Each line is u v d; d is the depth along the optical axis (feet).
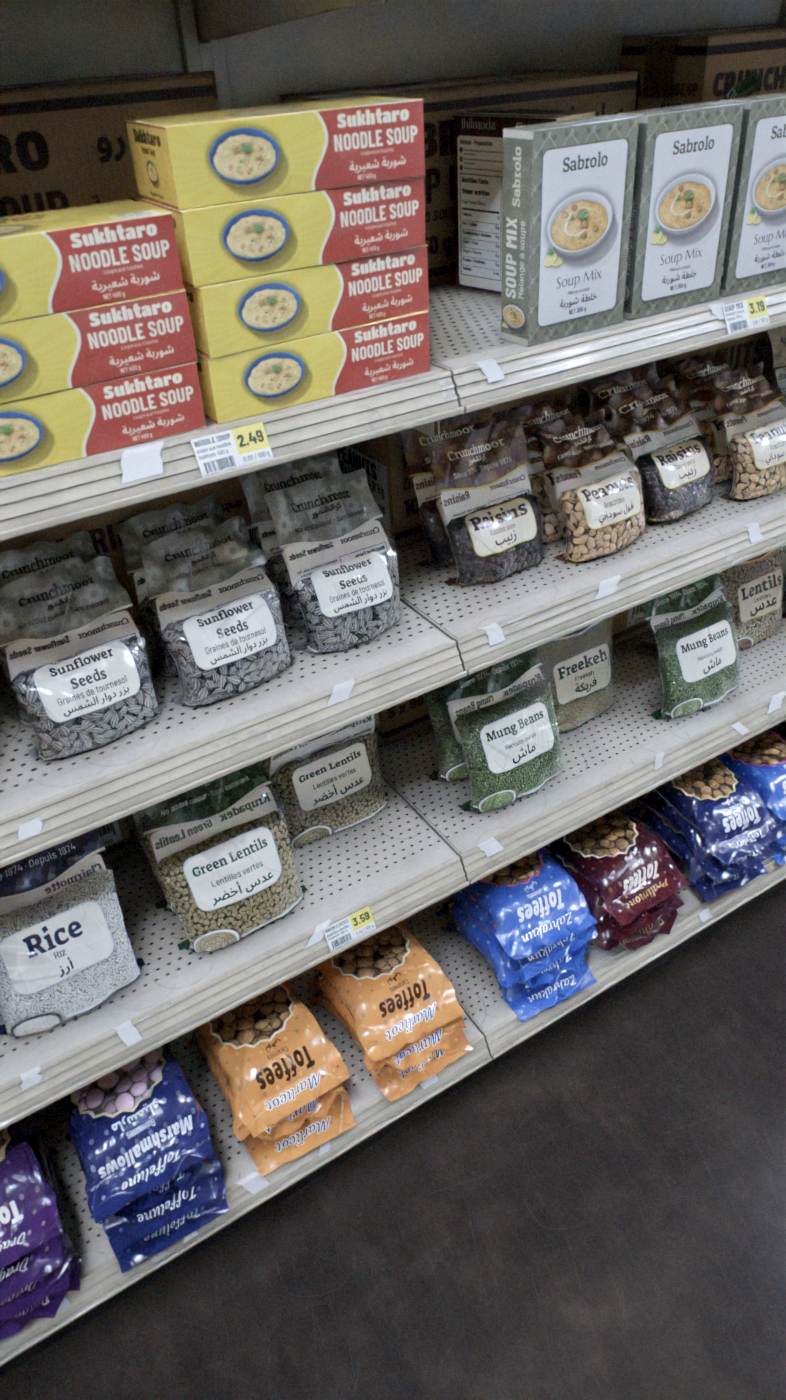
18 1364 3.732
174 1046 4.310
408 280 2.540
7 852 2.623
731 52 3.537
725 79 3.579
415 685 3.167
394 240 2.455
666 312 3.079
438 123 3.244
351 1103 4.042
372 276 2.476
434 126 3.241
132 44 3.190
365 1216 4.142
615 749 4.311
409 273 2.532
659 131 2.743
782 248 3.230
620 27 4.112
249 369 2.410
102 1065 3.226
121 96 2.907
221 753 2.881
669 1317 3.769
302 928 3.558
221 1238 4.086
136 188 3.045
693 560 3.679
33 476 2.219
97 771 2.756
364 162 2.311
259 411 2.480
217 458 2.407
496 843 3.889
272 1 2.796
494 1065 4.666
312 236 2.334
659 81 3.692
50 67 3.100
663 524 3.854
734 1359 3.643
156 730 2.902
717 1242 3.985
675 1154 4.296
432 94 3.184
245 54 3.386
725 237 3.064
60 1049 3.188
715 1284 3.857
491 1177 4.253
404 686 3.144
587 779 4.156
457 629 3.285
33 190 2.898
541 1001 4.405
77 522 3.047
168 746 2.835
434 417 2.665
